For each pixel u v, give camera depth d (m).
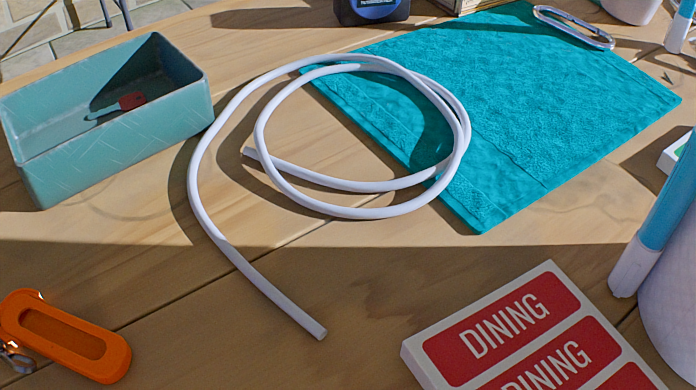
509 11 0.544
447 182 0.350
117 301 0.290
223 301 0.295
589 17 0.561
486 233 0.334
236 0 0.553
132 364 0.263
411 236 0.332
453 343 0.262
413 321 0.289
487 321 0.272
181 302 0.293
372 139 0.395
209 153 0.380
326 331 0.279
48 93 0.382
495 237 0.332
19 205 0.339
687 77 0.486
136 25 2.057
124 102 0.412
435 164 0.371
